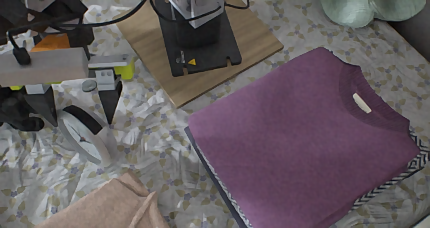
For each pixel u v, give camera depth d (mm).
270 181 552
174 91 705
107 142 575
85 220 575
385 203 627
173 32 753
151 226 580
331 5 790
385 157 584
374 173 572
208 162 601
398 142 597
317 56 666
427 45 798
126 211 585
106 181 637
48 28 506
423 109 704
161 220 583
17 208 616
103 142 570
